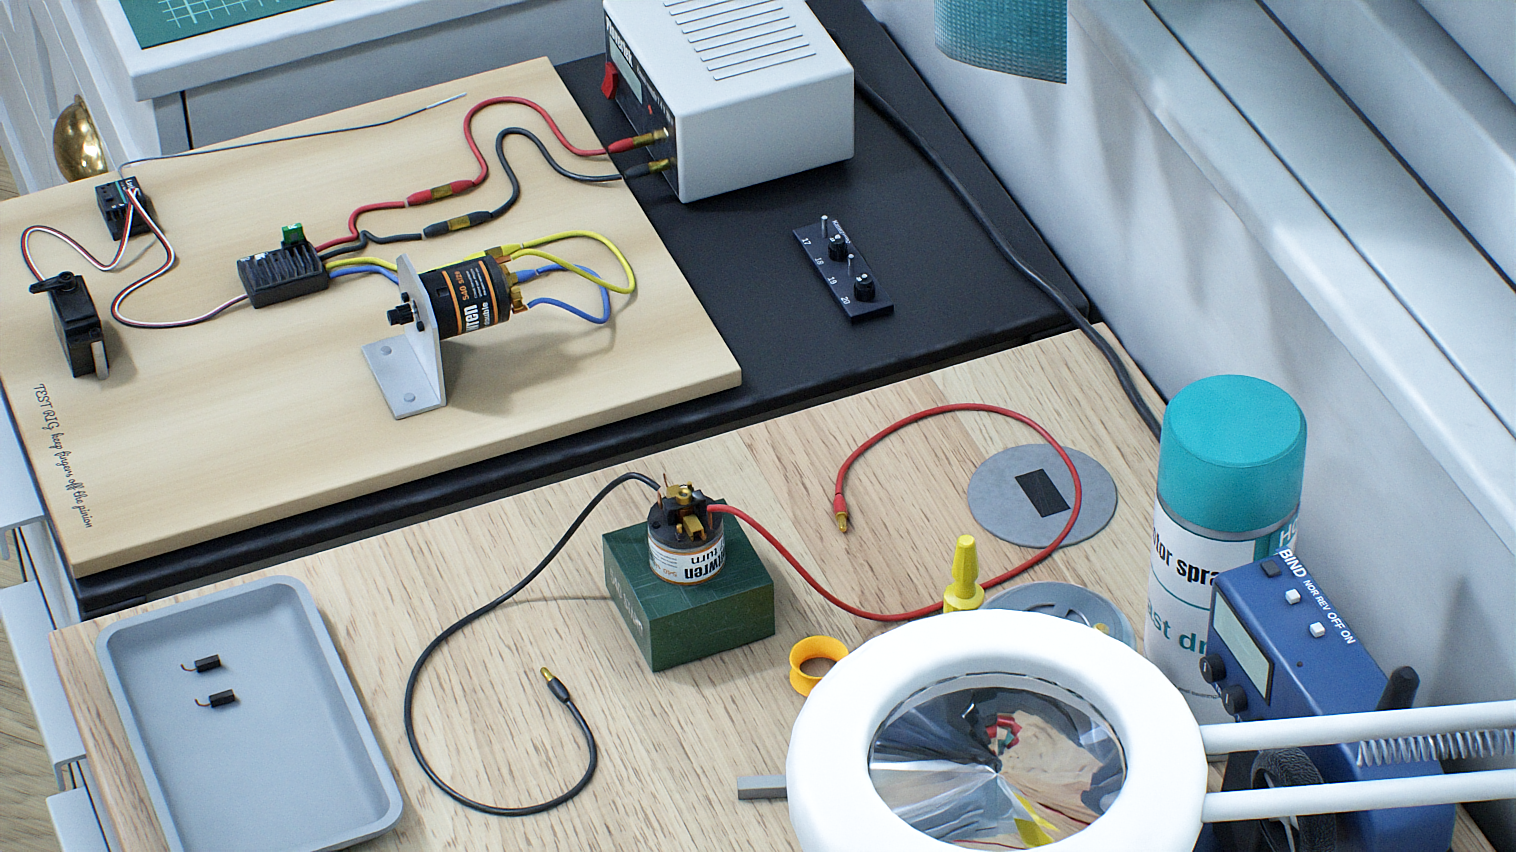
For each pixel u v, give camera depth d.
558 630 1.682
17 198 1.920
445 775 1.614
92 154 2.311
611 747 1.624
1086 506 1.734
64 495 1.740
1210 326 1.753
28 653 1.957
